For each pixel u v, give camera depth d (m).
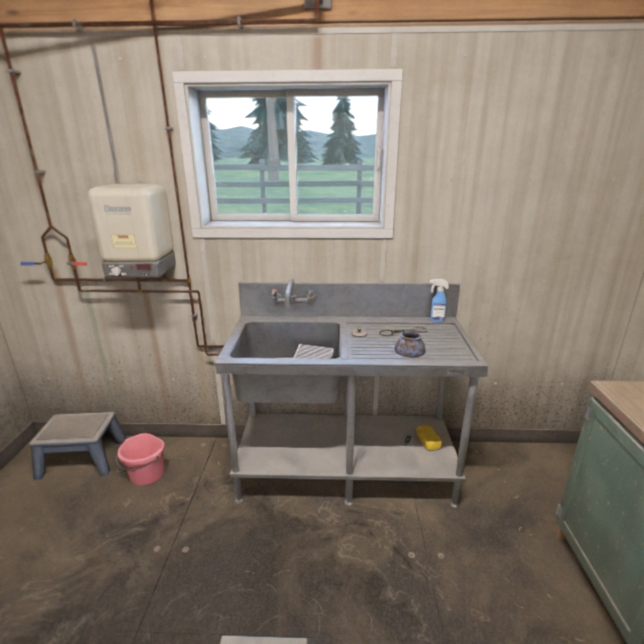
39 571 1.968
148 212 2.037
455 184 2.185
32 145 2.176
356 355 2.039
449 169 2.157
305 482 2.474
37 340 2.622
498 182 2.174
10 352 2.662
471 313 2.461
